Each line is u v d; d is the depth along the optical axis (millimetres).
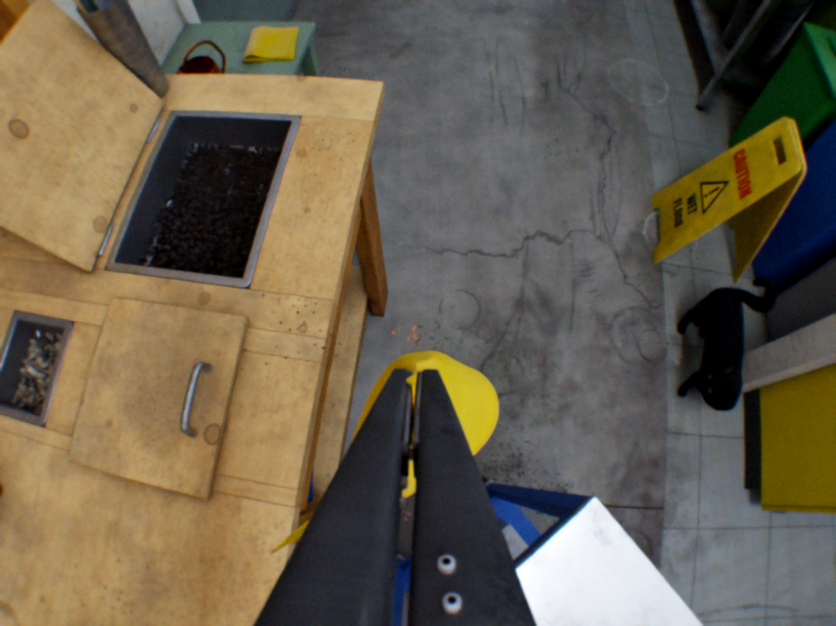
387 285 1535
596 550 500
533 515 1302
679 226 1484
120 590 452
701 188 1410
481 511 73
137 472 487
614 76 1899
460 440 90
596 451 1367
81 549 464
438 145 1732
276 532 486
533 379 1440
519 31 1977
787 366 1132
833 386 1013
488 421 304
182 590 458
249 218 693
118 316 550
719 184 1327
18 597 438
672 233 1513
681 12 2119
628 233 1624
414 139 1739
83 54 532
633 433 1386
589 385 1436
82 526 474
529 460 1357
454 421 95
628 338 1491
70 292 576
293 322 569
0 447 499
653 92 1878
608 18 2049
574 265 1575
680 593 1215
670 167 1736
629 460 1358
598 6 2081
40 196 500
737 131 1717
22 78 458
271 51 1069
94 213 578
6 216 459
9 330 552
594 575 490
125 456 492
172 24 1072
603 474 1343
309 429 531
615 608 476
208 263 666
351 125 673
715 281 1570
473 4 2039
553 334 1491
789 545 1252
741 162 1245
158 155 657
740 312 1234
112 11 515
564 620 472
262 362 551
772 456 1217
